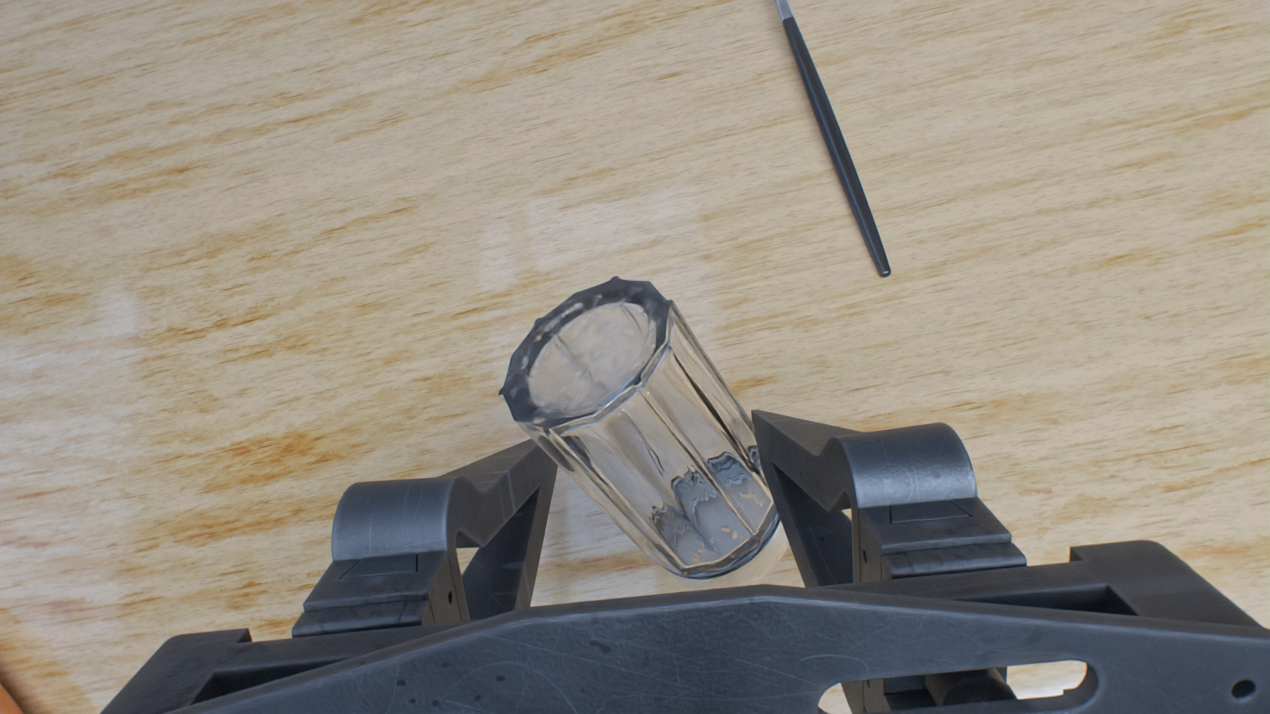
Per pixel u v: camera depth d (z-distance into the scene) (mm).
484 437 328
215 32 426
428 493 133
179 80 420
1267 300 292
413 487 135
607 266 343
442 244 361
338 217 375
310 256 371
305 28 416
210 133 405
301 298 364
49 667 329
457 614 132
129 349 372
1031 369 299
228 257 379
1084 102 329
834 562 163
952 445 130
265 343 360
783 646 90
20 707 326
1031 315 305
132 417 360
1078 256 309
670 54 371
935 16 353
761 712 92
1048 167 323
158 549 338
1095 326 300
